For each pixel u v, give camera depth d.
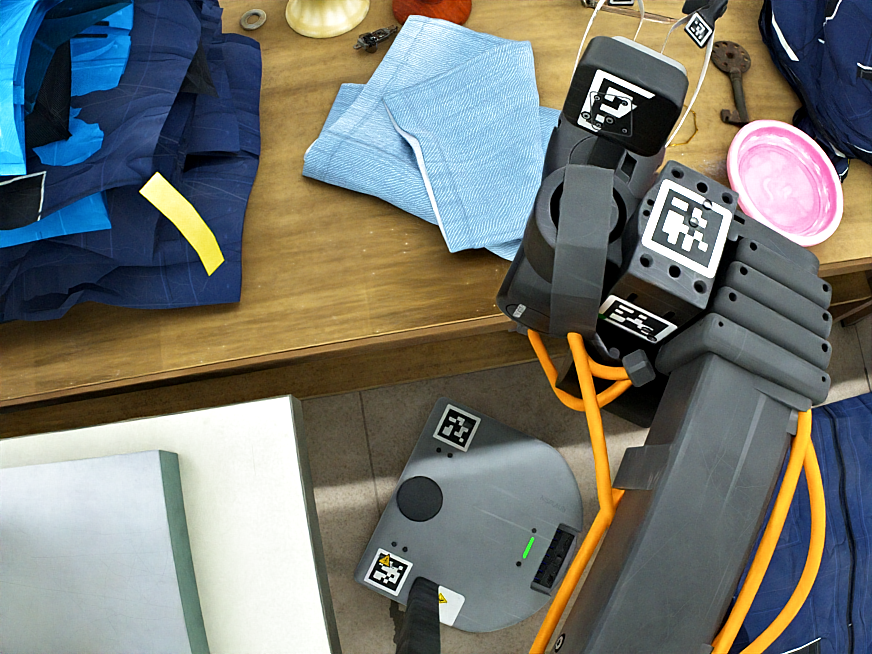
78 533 0.431
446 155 0.521
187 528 0.472
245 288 0.515
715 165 0.542
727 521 0.211
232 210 0.488
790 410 0.220
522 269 0.302
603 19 0.579
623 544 0.222
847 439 0.648
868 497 0.622
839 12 0.453
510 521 1.043
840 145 0.540
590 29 0.575
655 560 0.208
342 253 0.521
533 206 0.258
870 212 0.536
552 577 1.080
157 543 0.431
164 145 0.418
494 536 1.038
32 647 0.408
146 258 0.420
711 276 0.224
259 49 0.545
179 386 0.951
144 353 0.503
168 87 0.349
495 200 0.509
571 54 0.567
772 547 0.203
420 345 0.966
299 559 0.468
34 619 0.413
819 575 0.609
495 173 0.522
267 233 0.526
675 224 0.229
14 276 0.411
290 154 0.542
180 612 0.420
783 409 0.220
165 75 0.358
